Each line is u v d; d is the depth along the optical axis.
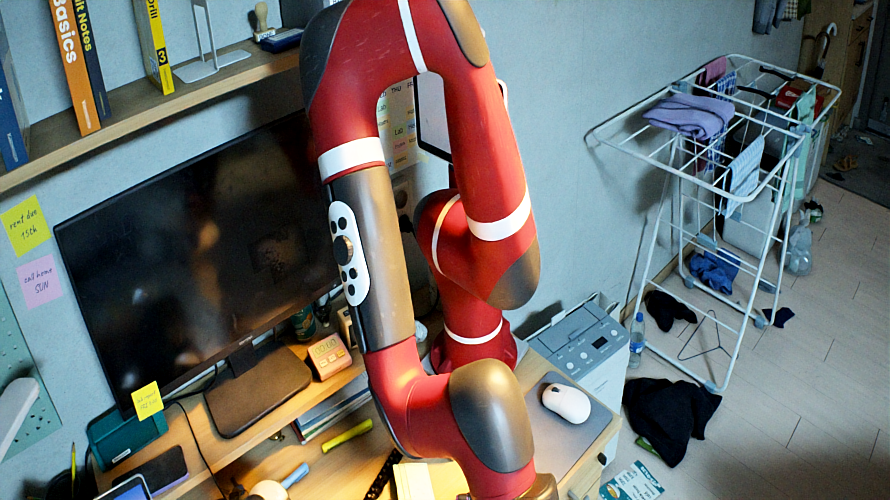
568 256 2.024
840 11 3.156
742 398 2.089
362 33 0.660
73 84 0.664
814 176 3.265
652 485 1.843
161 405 0.935
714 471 1.851
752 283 2.639
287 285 1.074
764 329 2.377
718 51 2.462
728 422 2.008
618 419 1.125
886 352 2.155
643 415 2.015
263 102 1.075
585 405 1.117
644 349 2.366
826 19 3.253
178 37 0.920
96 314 0.821
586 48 1.737
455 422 0.616
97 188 0.895
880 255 2.710
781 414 1.997
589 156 1.927
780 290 2.575
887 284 2.513
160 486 0.911
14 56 0.735
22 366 0.858
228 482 1.062
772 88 3.219
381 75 0.685
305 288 1.105
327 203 0.695
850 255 2.738
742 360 2.248
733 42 2.567
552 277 1.991
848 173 3.484
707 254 2.661
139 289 0.866
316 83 0.675
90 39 0.689
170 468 0.942
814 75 3.306
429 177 1.443
